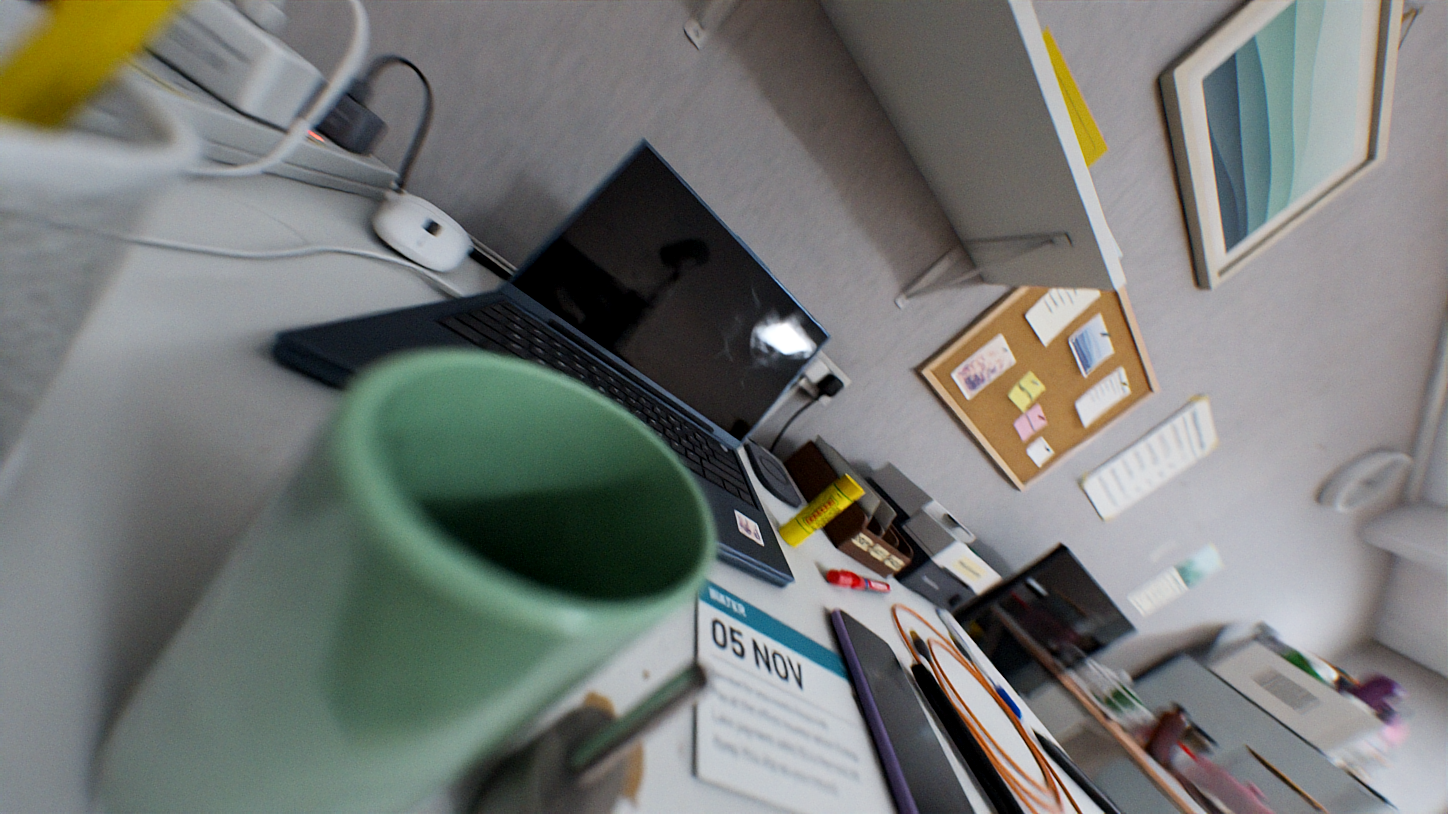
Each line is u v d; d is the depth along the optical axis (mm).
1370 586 1990
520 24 395
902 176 545
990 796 245
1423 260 872
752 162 497
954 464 855
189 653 51
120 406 99
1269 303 830
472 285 330
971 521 970
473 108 417
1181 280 746
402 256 280
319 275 197
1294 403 1034
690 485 104
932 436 800
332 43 374
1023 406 790
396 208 273
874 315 639
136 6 55
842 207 547
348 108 271
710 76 447
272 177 241
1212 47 534
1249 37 547
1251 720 1524
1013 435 836
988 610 847
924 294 640
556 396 101
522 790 78
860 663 250
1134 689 1780
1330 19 560
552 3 393
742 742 148
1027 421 821
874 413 737
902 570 575
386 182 324
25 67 54
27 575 70
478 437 97
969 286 652
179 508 91
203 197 182
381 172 311
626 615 52
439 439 89
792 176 515
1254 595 1676
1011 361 733
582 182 468
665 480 109
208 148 203
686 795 120
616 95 437
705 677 80
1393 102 661
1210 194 656
